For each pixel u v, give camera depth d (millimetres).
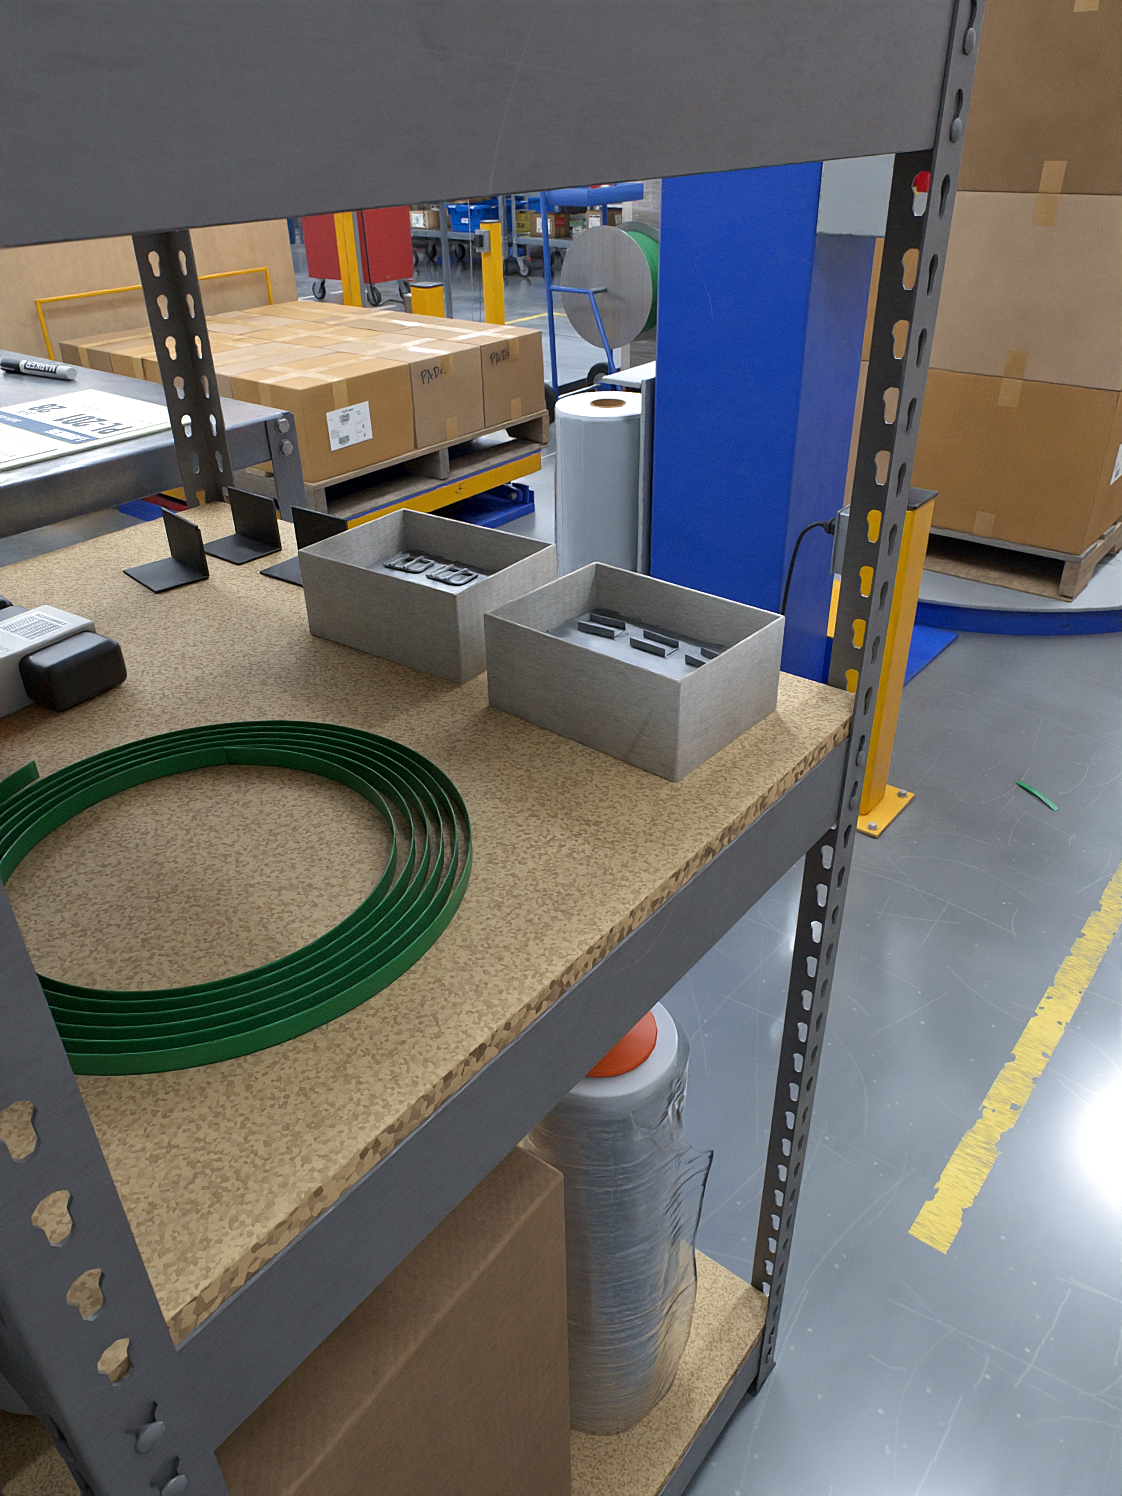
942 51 518
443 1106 466
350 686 772
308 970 500
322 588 815
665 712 634
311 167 270
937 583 2851
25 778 663
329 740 684
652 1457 996
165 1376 372
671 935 598
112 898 568
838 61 447
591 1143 815
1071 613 2727
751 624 711
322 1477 564
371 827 620
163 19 231
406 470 3403
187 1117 444
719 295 1967
